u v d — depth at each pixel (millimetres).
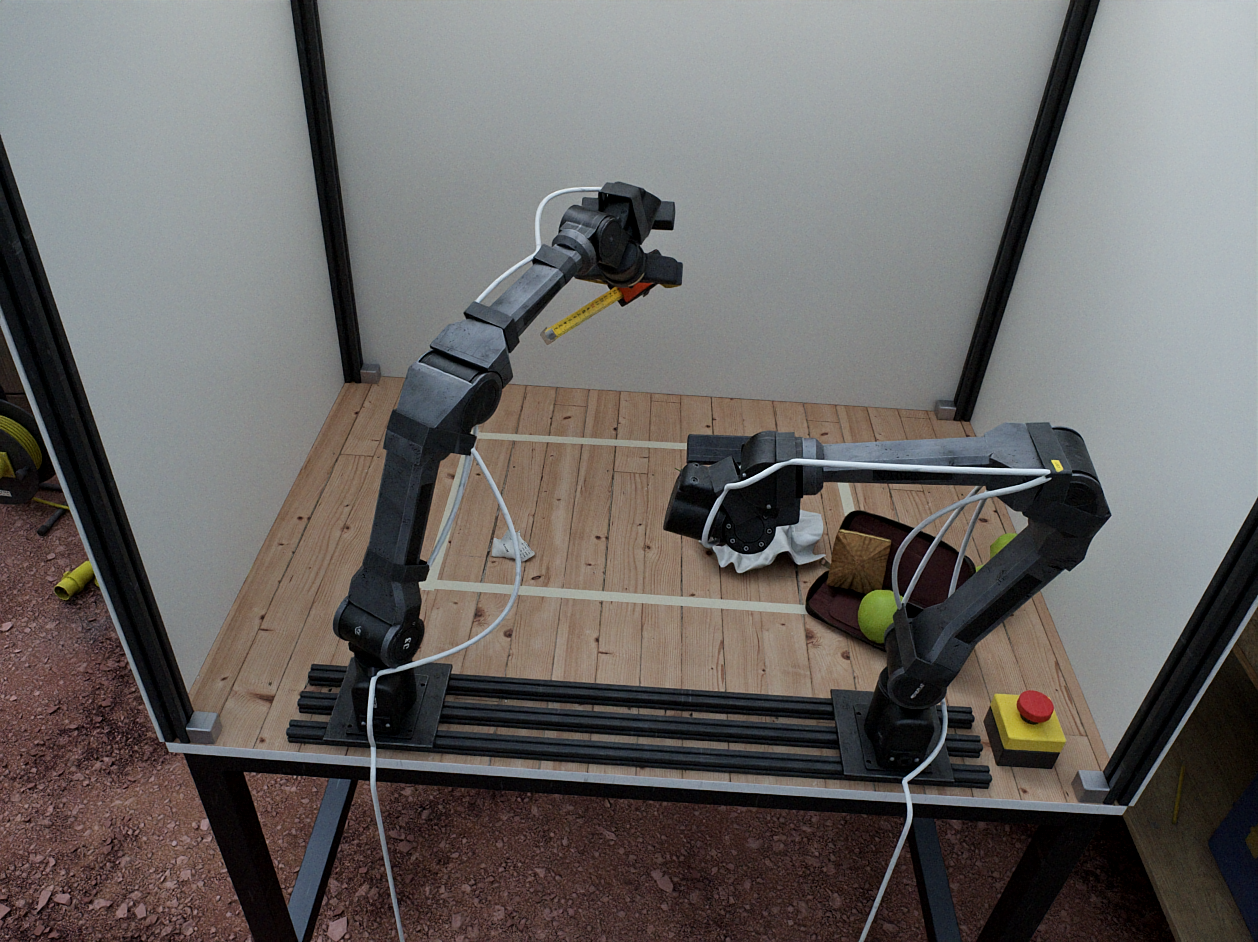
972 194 1534
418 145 1530
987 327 1641
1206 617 952
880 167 1516
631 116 1487
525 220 1598
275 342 1419
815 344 1711
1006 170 1508
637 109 1480
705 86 1455
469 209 1591
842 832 1996
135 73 980
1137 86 1213
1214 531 998
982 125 1469
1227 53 1021
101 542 956
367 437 1642
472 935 1794
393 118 1506
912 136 1484
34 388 843
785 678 1263
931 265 1610
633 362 1751
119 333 986
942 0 1367
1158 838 1772
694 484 968
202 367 1183
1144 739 1055
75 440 876
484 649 1280
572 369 1766
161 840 1915
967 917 1861
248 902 1378
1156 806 1827
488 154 1534
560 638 1301
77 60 878
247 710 1185
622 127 1498
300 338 1523
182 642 1175
